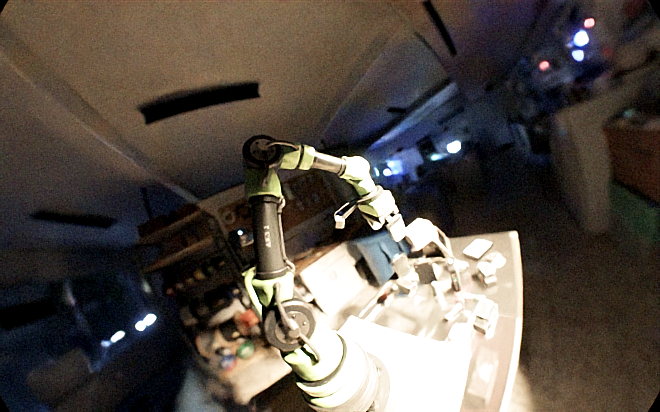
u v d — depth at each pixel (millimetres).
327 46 1130
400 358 230
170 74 628
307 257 1851
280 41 894
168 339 1674
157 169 1263
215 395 805
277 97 1558
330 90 1878
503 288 734
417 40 1312
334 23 891
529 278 615
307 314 169
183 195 1901
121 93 458
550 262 547
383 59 1344
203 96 964
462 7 461
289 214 2248
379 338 310
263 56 963
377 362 218
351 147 5340
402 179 4304
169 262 1187
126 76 410
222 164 2200
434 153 5863
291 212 2270
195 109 996
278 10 632
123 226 1519
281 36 852
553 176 1076
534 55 762
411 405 131
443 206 1972
